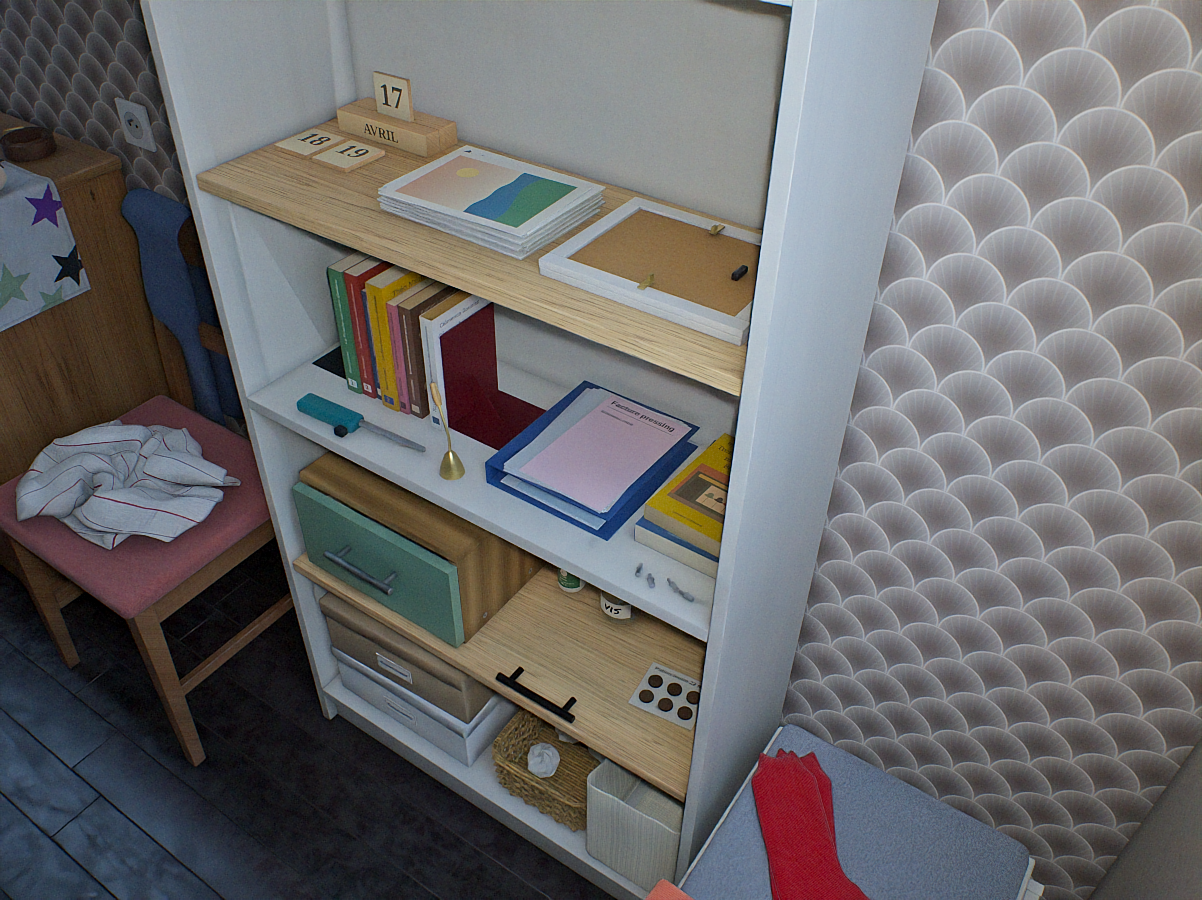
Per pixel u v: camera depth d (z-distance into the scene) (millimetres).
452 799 1786
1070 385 1040
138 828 1724
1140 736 1226
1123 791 1288
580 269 1001
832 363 1049
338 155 1240
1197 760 1140
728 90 1057
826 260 899
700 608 1124
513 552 1531
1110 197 920
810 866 1210
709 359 911
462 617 1470
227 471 1776
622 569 1169
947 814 1278
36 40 1821
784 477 1056
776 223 778
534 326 1423
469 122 1288
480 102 1260
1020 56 900
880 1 771
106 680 1970
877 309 1124
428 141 1245
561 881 1670
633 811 1435
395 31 1278
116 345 1990
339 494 1487
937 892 1196
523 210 1081
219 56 1175
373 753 1857
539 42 1161
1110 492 1077
